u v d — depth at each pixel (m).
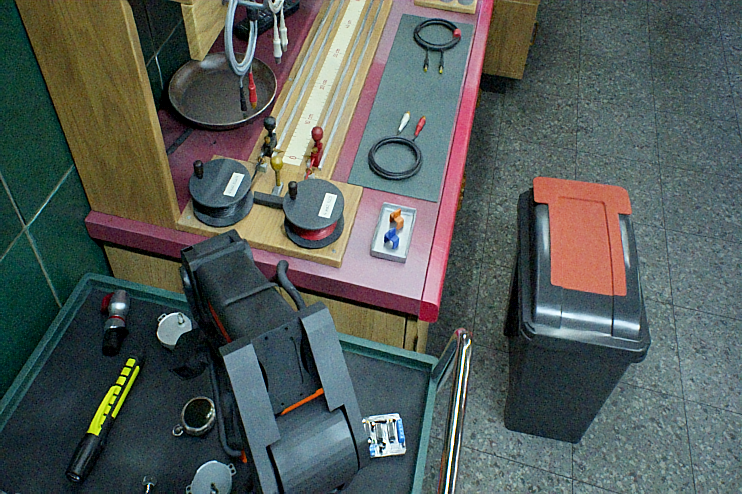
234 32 1.415
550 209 1.600
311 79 1.291
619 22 3.089
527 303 1.503
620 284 1.478
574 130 2.609
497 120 2.643
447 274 2.141
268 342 0.480
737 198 2.382
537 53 2.936
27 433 0.917
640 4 3.184
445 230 1.068
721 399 1.887
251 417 0.462
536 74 2.839
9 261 0.921
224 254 0.653
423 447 0.892
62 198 1.008
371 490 0.870
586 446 1.785
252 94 0.968
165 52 1.244
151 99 0.910
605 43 2.984
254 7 0.860
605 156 2.515
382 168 1.132
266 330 0.481
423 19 1.458
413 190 1.122
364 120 1.241
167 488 0.870
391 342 1.080
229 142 1.194
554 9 3.160
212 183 1.037
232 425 0.769
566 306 1.471
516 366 1.625
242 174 1.052
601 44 2.980
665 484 1.731
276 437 0.467
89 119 0.949
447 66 1.350
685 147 2.550
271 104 1.266
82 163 1.012
